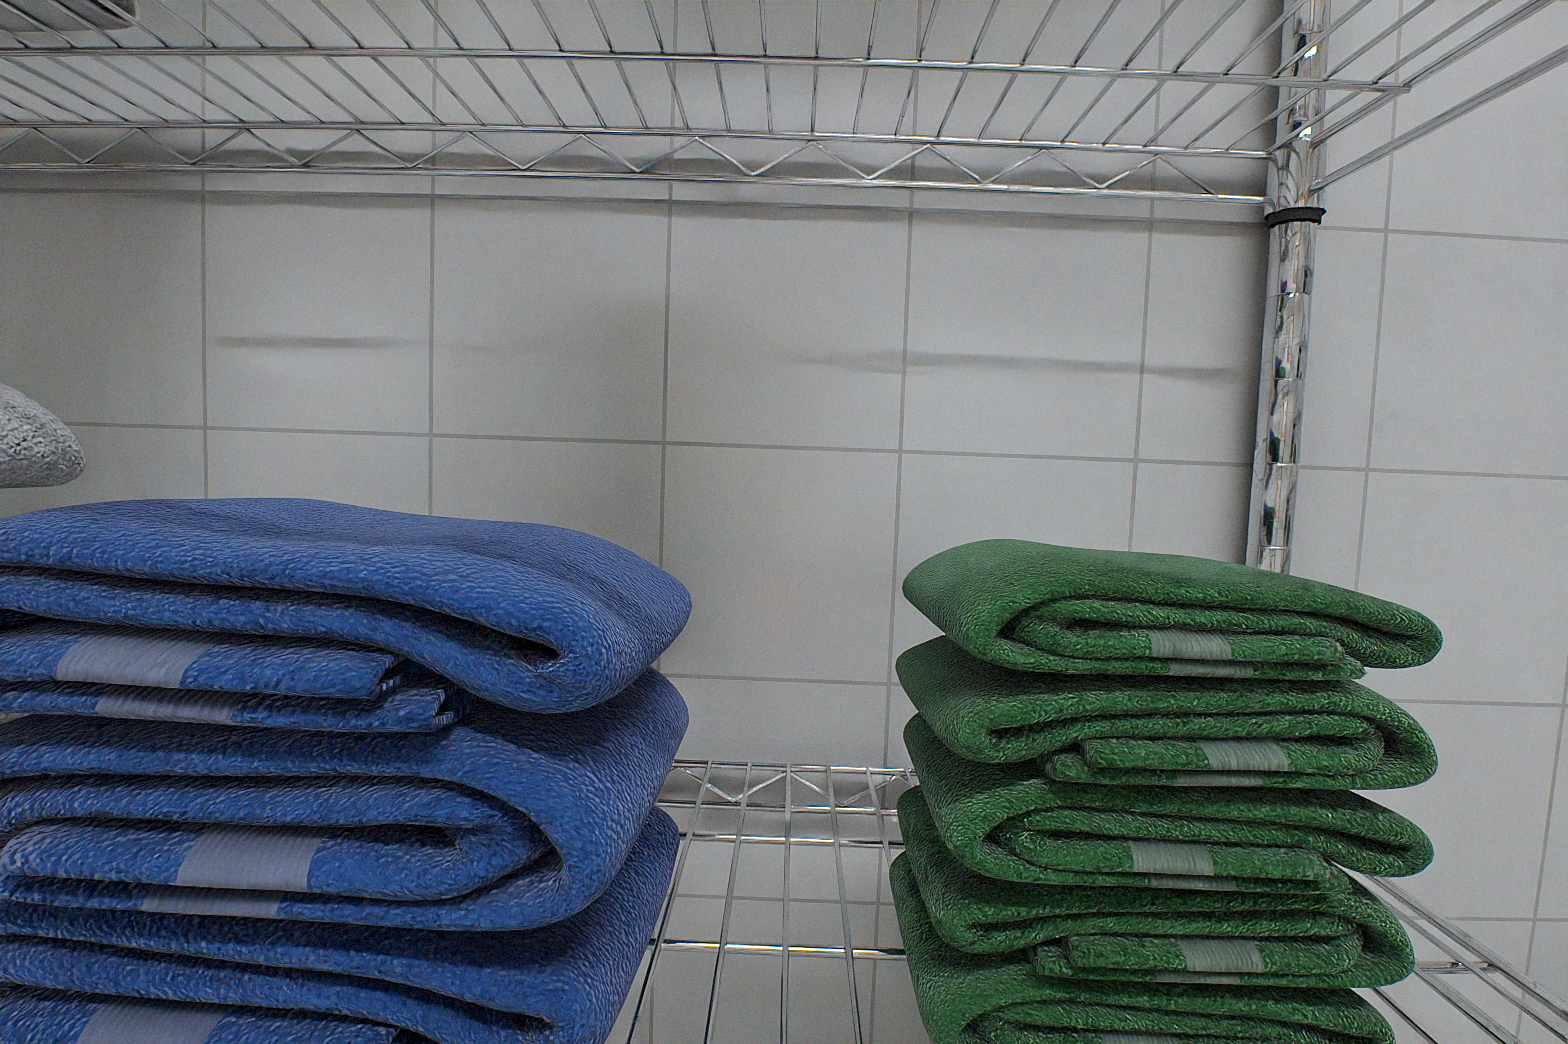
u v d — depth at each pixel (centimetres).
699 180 47.8
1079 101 48.6
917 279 49.6
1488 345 49.4
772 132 47.4
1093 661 23.4
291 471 51.0
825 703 51.8
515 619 21.2
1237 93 48.4
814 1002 53.4
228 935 22.5
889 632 51.4
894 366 50.0
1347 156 48.6
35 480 34.7
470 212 49.6
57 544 21.8
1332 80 37.8
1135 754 23.0
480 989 22.2
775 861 52.7
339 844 22.0
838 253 49.5
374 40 48.8
